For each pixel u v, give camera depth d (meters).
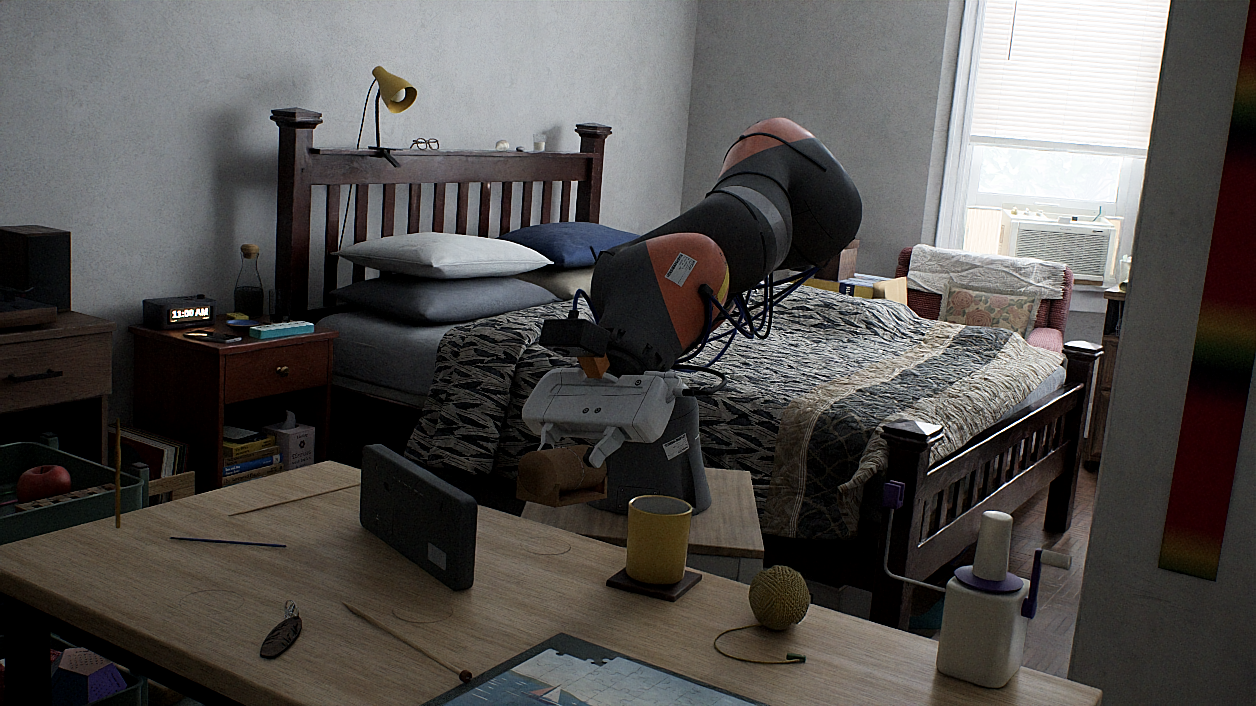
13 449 1.953
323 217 4.326
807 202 1.826
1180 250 2.391
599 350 1.455
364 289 4.081
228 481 3.638
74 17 3.439
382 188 4.541
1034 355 4.187
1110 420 2.497
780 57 5.936
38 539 1.628
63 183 3.494
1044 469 4.097
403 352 3.890
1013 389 3.725
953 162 5.595
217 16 3.827
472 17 4.791
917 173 5.645
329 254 4.157
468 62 4.814
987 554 1.414
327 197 4.119
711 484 2.405
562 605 1.552
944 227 5.648
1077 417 4.335
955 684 1.417
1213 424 2.388
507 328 3.663
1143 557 2.492
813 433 3.140
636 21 5.718
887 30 5.643
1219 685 2.443
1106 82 5.599
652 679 1.355
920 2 5.548
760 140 1.809
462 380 3.612
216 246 3.968
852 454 3.085
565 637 1.448
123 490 1.788
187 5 3.732
